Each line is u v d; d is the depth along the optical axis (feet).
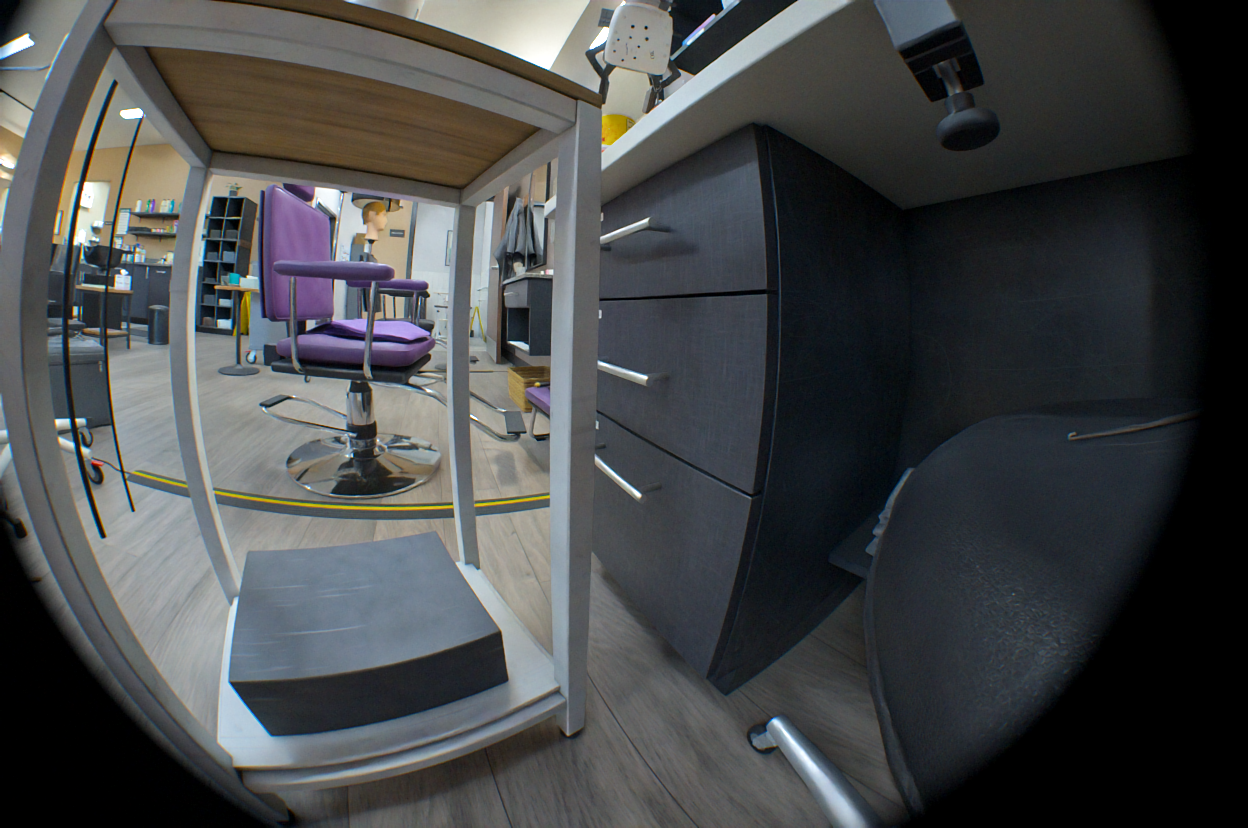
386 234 13.014
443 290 20.763
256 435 3.083
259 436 3.086
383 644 0.590
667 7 1.337
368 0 0.785
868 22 0.485
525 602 1.607
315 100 0.743
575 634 0.747
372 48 0.533
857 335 1.182
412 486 2.880
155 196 9.100
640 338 1.549
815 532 1.046
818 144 1.078
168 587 0.610
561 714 0.707
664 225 1.383
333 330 3.020
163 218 9.390
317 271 2.476
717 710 0.766
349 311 20.728
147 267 8.119
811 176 1.097
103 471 0.964
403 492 2.780
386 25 0.543
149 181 8.851
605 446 1.773
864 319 1.220
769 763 0.411
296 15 0.421
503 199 11.617
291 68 0.586
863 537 1.147
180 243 0.774
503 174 1.217
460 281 1.562
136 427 1.893
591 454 0.830
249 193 11.771
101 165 6.879
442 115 0.928
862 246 1.251
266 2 0.373
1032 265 0.867
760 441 0.901
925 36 0.307
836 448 1.095
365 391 3.284
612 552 1.596
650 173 1.525
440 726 0.477
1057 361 0.697
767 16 2.059
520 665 0.815
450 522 2.428
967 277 1.224
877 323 1.288
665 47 1.499
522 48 8.875
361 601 0.741
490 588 1.263
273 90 0.646
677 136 1.163
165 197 9.430
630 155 1.347
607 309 1.864
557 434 0.828
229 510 1.599
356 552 0.993
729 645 0.839
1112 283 0.436
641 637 1.326
